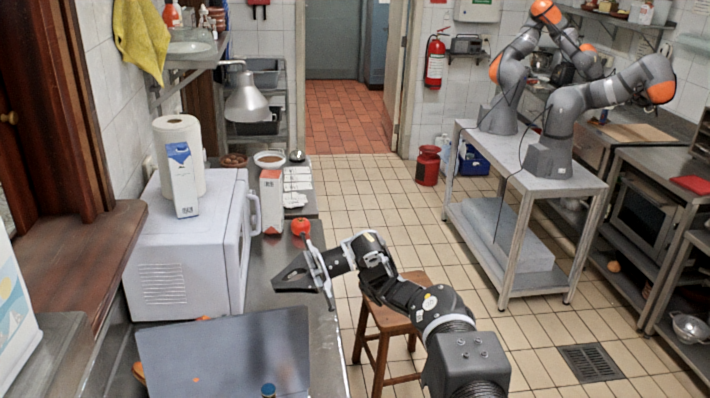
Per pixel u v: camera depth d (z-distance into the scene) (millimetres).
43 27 950
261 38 3877
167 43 1458
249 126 3490
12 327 288
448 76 4253
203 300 1317
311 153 4615
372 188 4021
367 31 6501
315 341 1312
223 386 1036
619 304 2810
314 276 908
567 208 3367
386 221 3556
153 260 1237
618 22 3180
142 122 1601
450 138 4546
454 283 2937
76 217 1198
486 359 760
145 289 1275
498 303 2719
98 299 933
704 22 2798
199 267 1264
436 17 3993
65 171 1158
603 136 2870
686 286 2720
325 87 6678
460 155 4303
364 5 6452
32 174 1149
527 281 2732
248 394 1066
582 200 3310
